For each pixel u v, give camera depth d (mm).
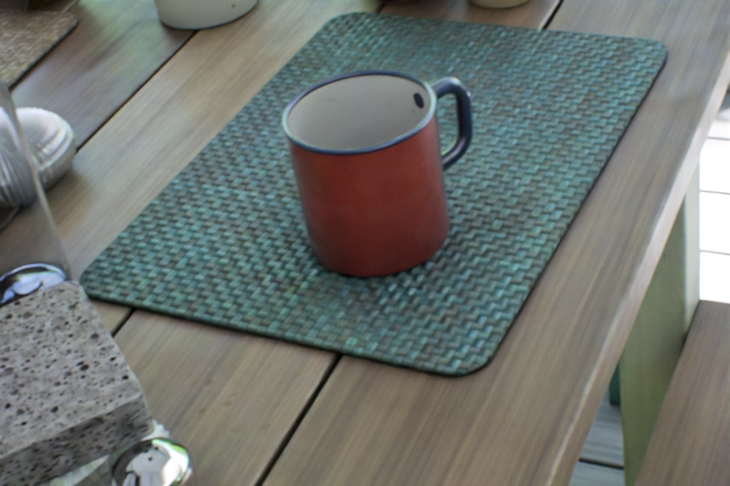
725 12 942
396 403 672
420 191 728
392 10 1019
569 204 779
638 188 789
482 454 635
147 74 993
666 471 997
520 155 828
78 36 1061
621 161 814
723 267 1893
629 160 813
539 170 812
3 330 607
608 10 970
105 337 587
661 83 879
